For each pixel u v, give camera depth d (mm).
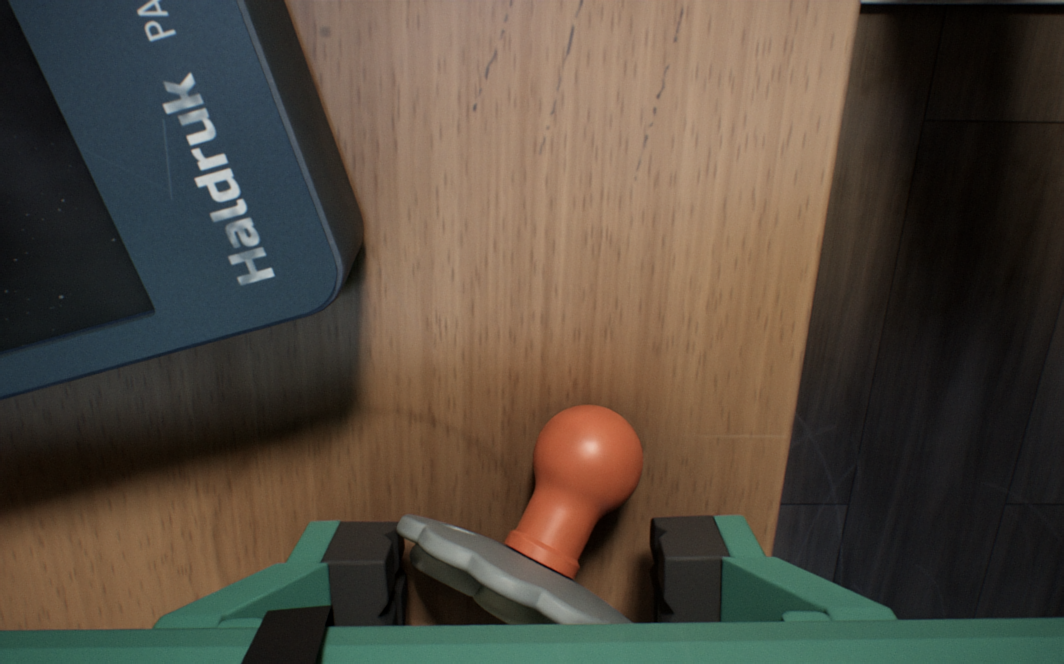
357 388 144
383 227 134
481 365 143
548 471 135
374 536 137
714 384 146
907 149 906
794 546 1089
